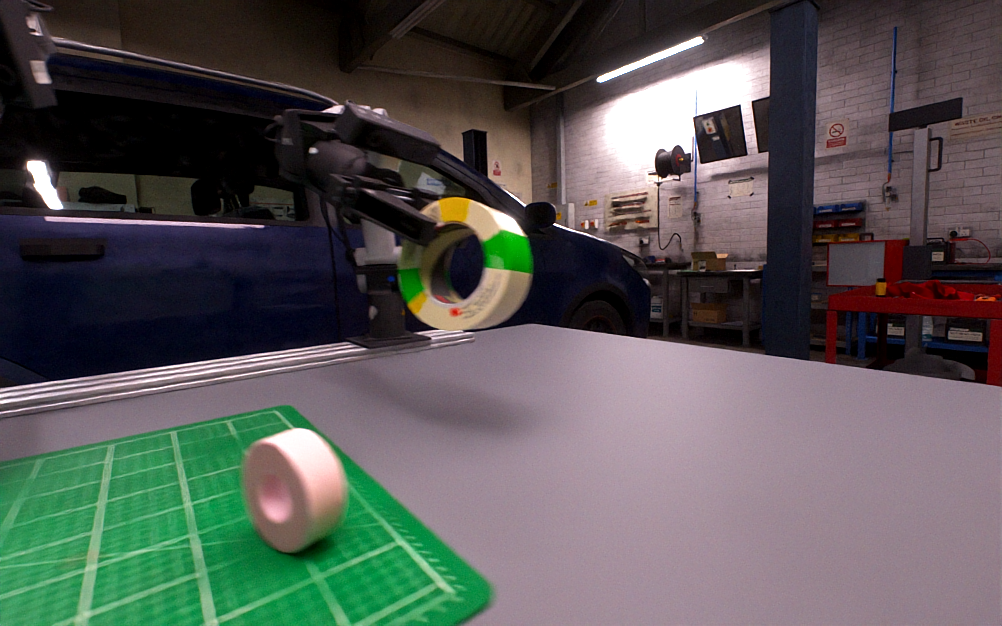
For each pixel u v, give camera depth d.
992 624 0.217
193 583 0.258
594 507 0.329
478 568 0.268
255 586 0.254
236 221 1.434
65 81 1.278
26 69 0.428
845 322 4.772
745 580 0.251
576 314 2.503
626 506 0.329
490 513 0.326
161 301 1.309
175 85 1.454
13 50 0.415
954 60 4.014
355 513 0.325
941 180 4.138
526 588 0.250
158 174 2.468
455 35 6.728
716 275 5.191
